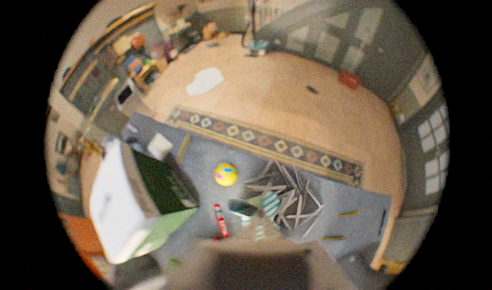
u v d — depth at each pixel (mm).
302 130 1270
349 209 275
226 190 345
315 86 1569
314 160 1117
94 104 738
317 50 1628
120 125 1376
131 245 92
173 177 338
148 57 1602
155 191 196
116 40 632
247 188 345
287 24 1396
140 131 463
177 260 228
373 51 849
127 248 80
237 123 1341
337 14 749
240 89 1574
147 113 1391
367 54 1006
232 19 2231
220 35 2564
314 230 268
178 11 1390
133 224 96
